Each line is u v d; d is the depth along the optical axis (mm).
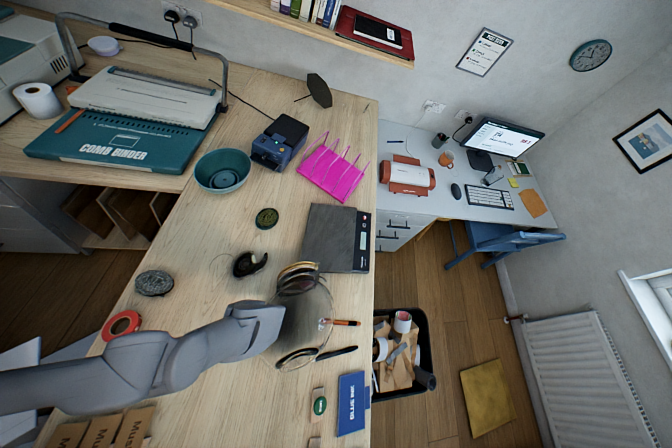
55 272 1191
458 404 1493
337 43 979
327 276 892
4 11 817
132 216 1136
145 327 654
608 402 1278
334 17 967
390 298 1701
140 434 548
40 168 764
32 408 295
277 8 920
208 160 911
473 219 1526
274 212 938
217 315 721
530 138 1739
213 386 639
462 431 1424
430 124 1836
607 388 1295
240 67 1330
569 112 1872
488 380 1603
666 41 1484
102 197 989
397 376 1106
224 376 656
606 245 1518
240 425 618
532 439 1532
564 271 1694
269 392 670
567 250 1711
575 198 1750
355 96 1557
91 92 868
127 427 546
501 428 1504
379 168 1474
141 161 845
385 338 1195
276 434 632
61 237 1072
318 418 664
